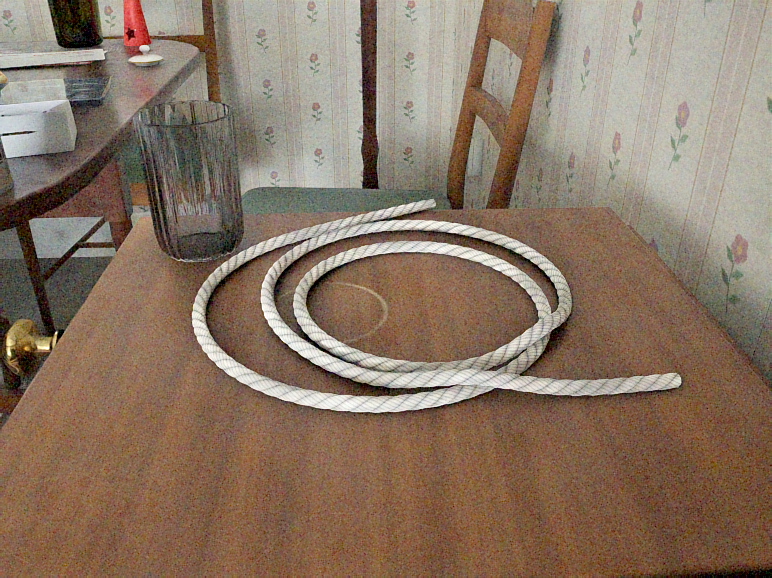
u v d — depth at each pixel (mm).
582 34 822
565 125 900
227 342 390
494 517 277
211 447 314
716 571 254
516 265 473
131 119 741
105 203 996
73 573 253
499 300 431
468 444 315
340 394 348
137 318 414
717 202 526
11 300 1857
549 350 382
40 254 2079
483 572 254
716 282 531
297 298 417
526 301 429
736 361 371
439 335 396
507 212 555
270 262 478
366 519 277
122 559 259
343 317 414
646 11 641
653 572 253
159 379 360
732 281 508
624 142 706
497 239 497
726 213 514
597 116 781
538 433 322
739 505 281
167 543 266
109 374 364
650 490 289
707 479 294
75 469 301
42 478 296
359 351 368
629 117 691
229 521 276
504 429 324
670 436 319
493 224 534
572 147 874
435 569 255
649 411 335
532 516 277
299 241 508
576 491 289
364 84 1628
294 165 1982
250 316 415
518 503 284
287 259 467
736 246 501
